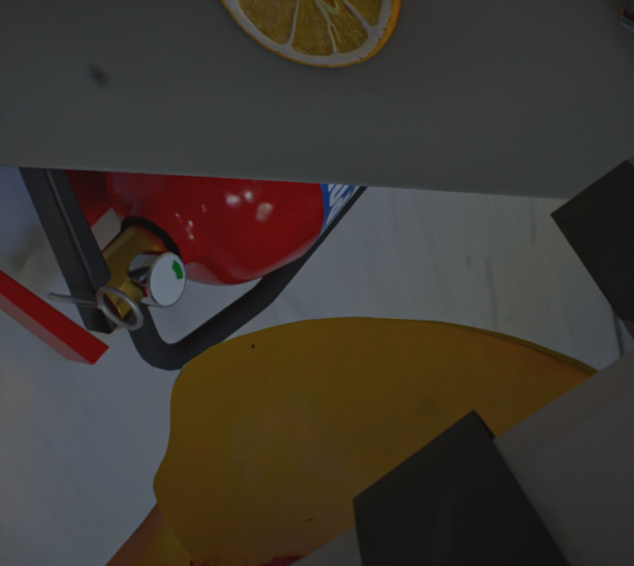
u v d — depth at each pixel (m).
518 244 1.138
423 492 0.059
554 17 0.191
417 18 0.208
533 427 0.059
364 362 0.095
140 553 0.113
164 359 0.559
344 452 0.097
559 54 0.196
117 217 0.589
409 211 0.941
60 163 0.307
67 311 0.628
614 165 0.207
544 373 0.091
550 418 0.059
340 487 0.097
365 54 0.216
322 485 0.098
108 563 0.116
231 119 0.256
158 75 0.259
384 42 0.213
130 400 0.679
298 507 0.099
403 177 0.239
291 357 0.096
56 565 0.639
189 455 0.100
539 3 0.191
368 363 0.094
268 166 0.261
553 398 0.091
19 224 0.591
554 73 0.200
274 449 0.098
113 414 0.668
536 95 0.205
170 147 0.276
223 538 0.101
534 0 0.191
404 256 0.942
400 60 0.217
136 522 0.694
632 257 0.091
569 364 0.090
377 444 0.096
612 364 0.060
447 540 0.051
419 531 0.054
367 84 0.226
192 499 0.101
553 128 0.208
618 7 0.176
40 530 0.626
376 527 0.059
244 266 0.560
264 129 0.253
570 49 0.194
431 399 0.094
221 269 0.563
